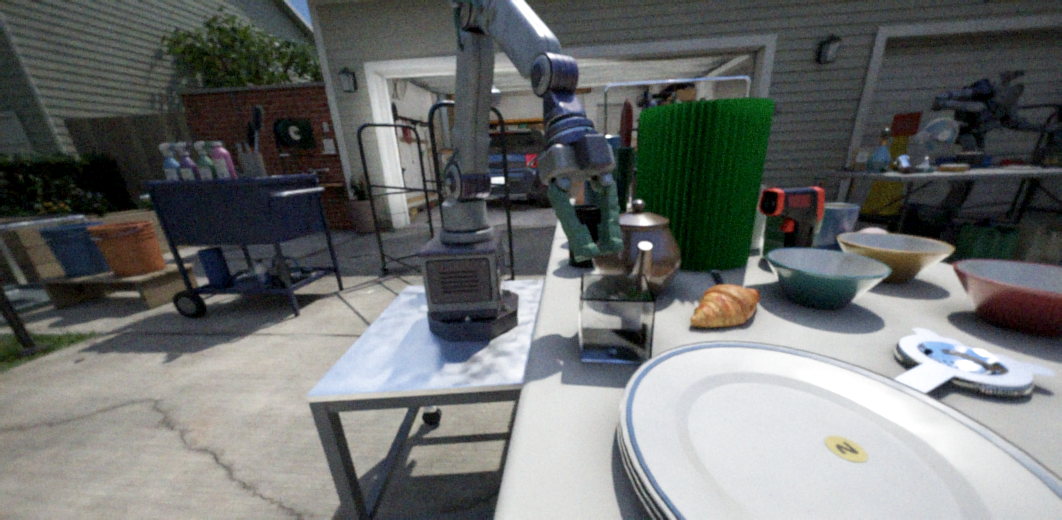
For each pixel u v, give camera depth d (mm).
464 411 1320
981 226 3085
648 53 4065
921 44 3997
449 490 1006
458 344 741
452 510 948
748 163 570
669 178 594
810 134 4206
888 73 4117
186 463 1134
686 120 567
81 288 2590
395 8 4150
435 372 646
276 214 2066
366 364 680
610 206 413
